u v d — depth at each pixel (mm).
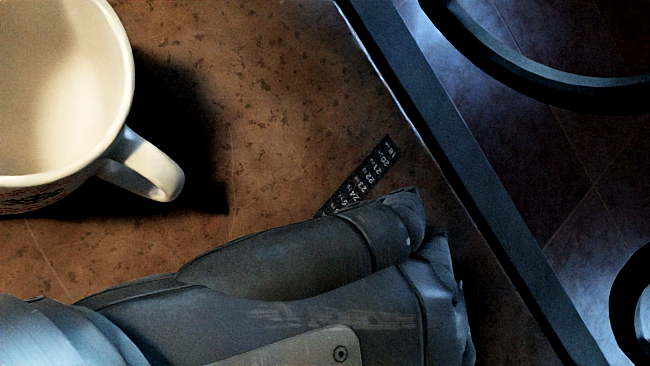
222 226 349
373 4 425
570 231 1410
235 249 124
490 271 450
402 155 416
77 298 308
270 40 372
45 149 298
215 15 355
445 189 433
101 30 249
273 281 121
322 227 131
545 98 362
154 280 122
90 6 238
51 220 304
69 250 308
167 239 333
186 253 337
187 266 123
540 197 1367
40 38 299
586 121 1465
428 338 134
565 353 500
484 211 464
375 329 126
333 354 119
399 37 435
